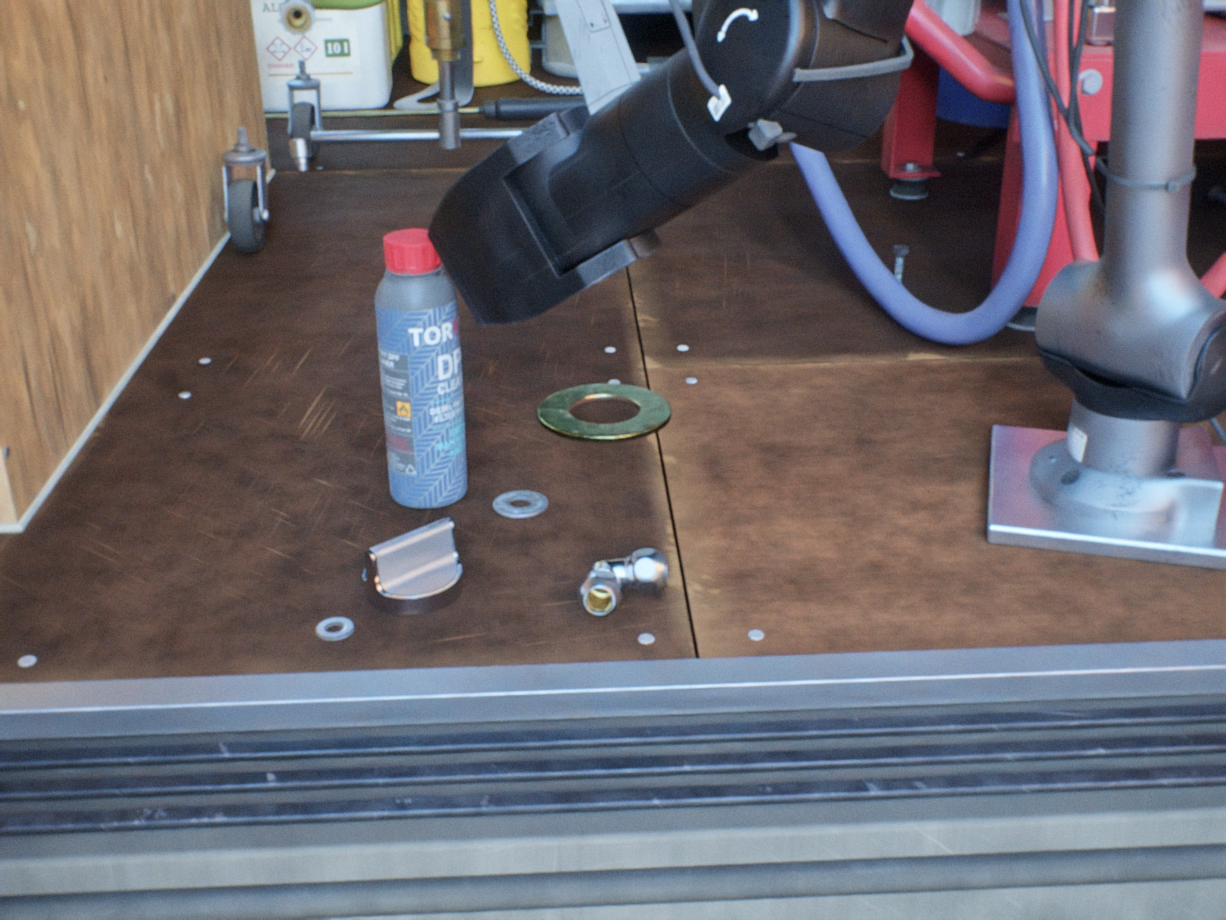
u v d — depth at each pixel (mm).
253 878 631
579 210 675
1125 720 700
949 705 720
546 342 1152
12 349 865
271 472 935
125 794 658
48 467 919
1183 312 787
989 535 834
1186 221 786
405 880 633
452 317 841
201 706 694
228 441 980
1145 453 836
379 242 1414
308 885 631
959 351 1125
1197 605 773
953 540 842
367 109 2013
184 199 1279
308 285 1291
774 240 1408
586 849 634
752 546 838
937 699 716
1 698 700
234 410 1030
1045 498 864
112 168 1072
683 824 639
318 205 1543
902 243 1395
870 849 643
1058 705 719
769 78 568
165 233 1213
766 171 1664
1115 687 719
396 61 2373
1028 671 714
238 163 1351
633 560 779
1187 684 720
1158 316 793
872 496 895
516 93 2111
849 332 1167
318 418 1015
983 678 712
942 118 1924
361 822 642
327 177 1656
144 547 843
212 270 1335
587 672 716
